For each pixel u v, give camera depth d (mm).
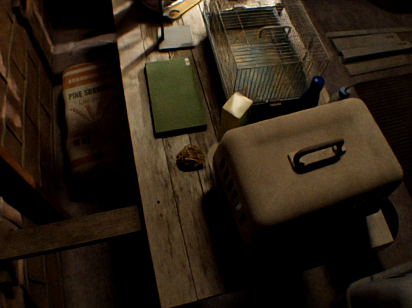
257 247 873
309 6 2728
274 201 799
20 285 1190
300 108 1105
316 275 1770
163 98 1240
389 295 1118
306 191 814
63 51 2382
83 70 1996
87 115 1855
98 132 1810
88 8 2597
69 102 1889
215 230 1056
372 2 2807
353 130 904
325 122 905
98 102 1896
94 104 1889
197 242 1037
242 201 839
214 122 1231
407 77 2433
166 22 1450
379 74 2433
